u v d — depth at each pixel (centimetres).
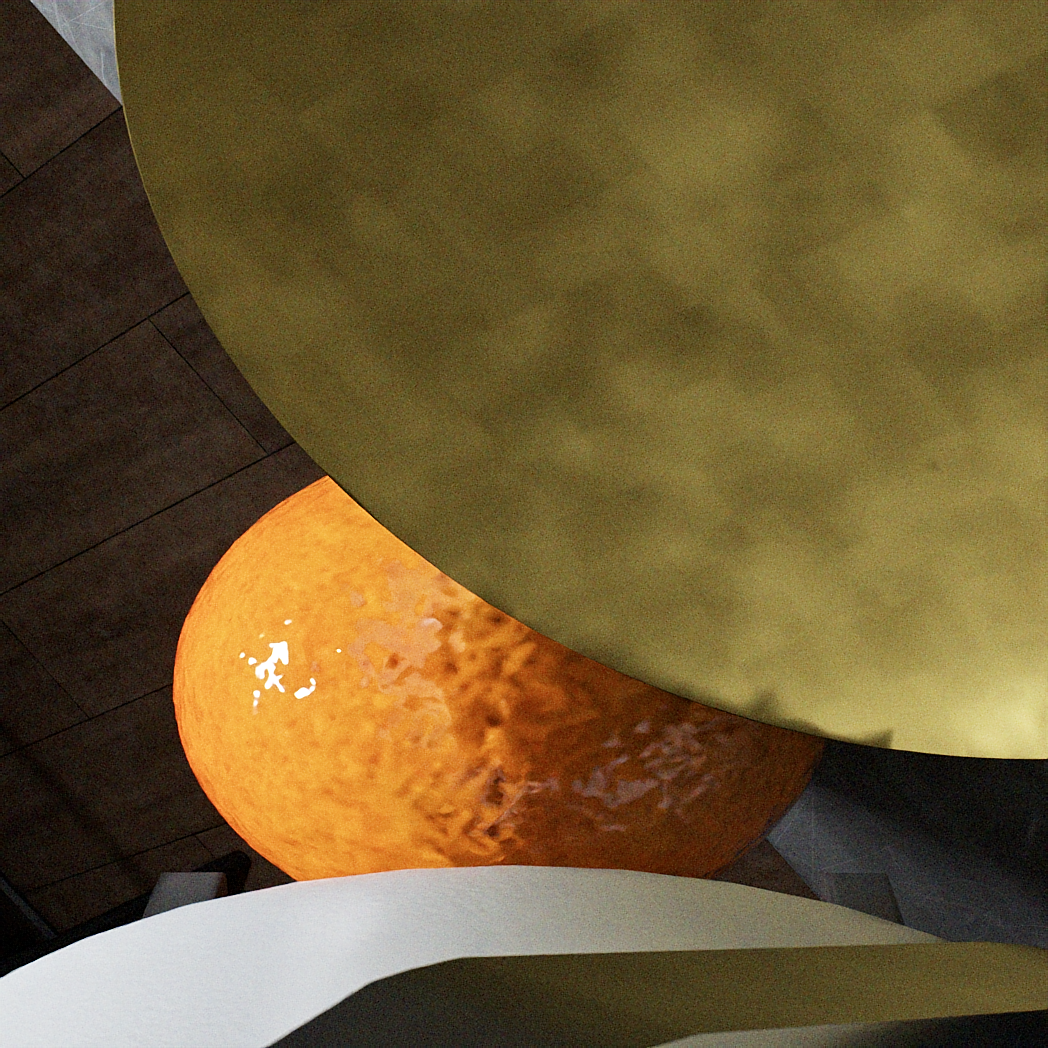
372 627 21.7
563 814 21.7
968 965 11.9
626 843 22.1
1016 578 16.4
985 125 15.1
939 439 16.4
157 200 18.2
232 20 17.2
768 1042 11.4
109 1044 11.8
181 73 17.6
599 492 18.0
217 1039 11.5
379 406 18.5
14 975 13.6
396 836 21.9
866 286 16.2
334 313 18.3
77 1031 12.0
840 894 16.4
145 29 17.5
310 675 21.8
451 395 18.2
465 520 18.5
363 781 21.7
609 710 21.5
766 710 17.7
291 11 17.0
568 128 16.7
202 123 17.8
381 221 17.8
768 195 16.2
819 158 15.9
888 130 15.5
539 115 16.7
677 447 17.5
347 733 21.7
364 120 17.4
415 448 18.5
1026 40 14.6
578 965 10.1
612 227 17.0
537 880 13.3
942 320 16.0
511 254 17.4
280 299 18.4
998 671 16.6
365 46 17.0
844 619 17.2
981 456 16.2
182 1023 11.8
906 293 16.0
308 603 22.1
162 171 18.1
